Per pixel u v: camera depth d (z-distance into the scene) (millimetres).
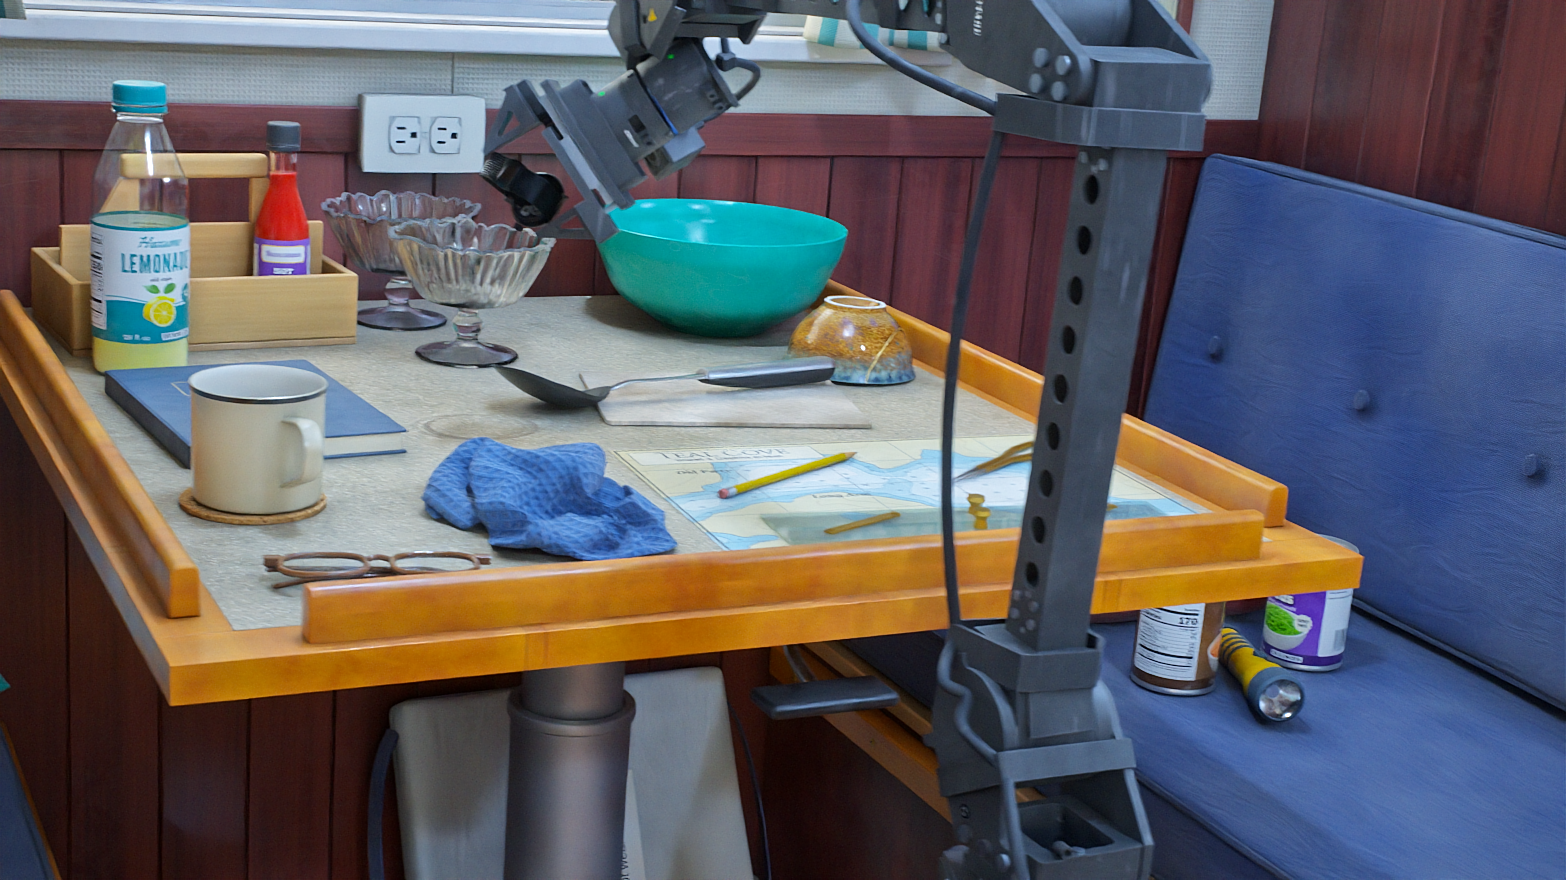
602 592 1317
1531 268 2043
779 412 1804
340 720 2241
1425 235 2165
